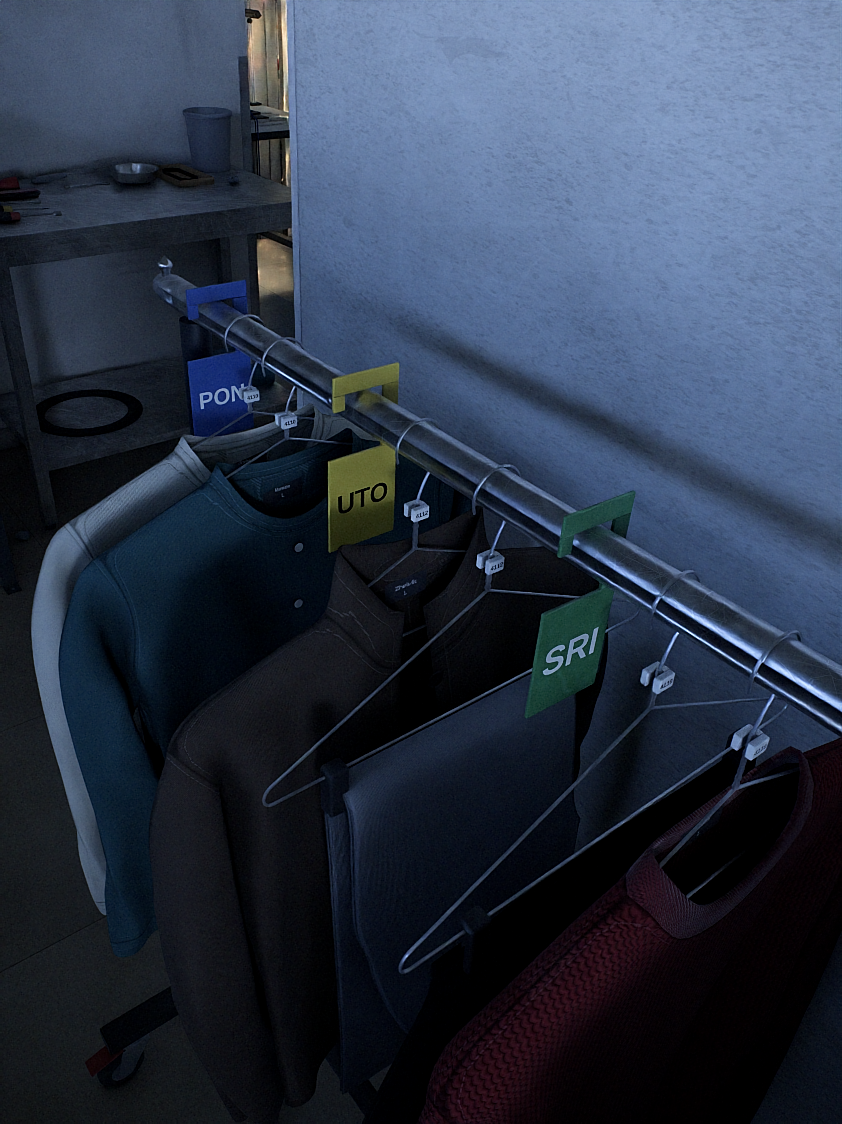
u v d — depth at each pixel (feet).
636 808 3.962
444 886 2.767
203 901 2.535
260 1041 3.153
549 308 3.467
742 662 1.693
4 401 10.172
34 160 9.610
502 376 3.790
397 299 4.188
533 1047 1.674
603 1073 2.086
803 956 2.639
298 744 2.574
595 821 4.220
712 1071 2.758
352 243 4.328
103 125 9.866
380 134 3.928
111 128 9.929
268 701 2.370
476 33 3.335
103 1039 4.753
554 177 3.256
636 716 3.783
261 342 2.798
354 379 2.462
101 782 3.058
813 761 2.107
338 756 2.652
